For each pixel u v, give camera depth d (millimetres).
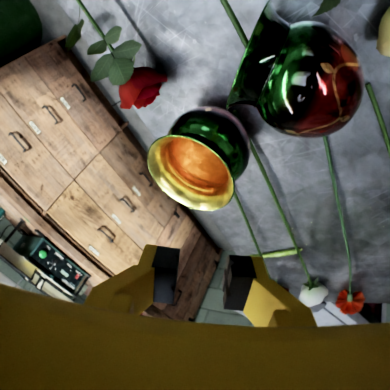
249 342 55
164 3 248
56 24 1309
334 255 443
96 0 269
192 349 52
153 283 94
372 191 313
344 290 508
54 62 1277
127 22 280
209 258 2234
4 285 60
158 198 1837
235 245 553
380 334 56
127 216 1614
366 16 182
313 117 179
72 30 259
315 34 158
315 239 434
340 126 190
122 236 1570
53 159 1265
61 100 1311
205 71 295
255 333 58
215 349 52
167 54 296
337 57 156
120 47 253
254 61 173
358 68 164
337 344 54
